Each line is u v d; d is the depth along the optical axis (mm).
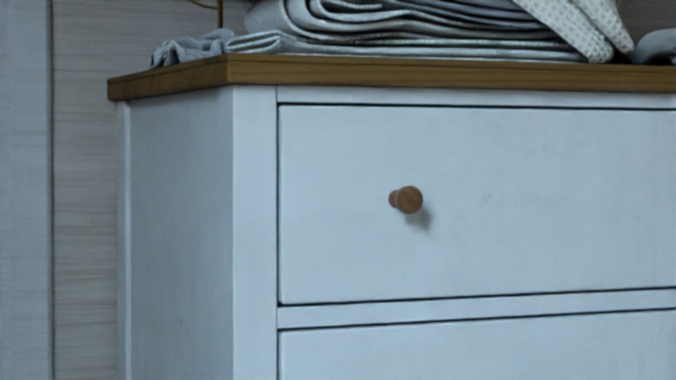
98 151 1559
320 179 1182
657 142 1319
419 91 1222
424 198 1222
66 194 1546
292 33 1234
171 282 1357
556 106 1284
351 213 1195
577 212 1285
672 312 1331
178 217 1332
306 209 1178
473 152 1240
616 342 1306
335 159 1187
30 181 1514
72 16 1544
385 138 1206
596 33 1305
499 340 1255
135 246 1489
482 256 1246
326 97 1187
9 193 1510
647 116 1314
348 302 1217
